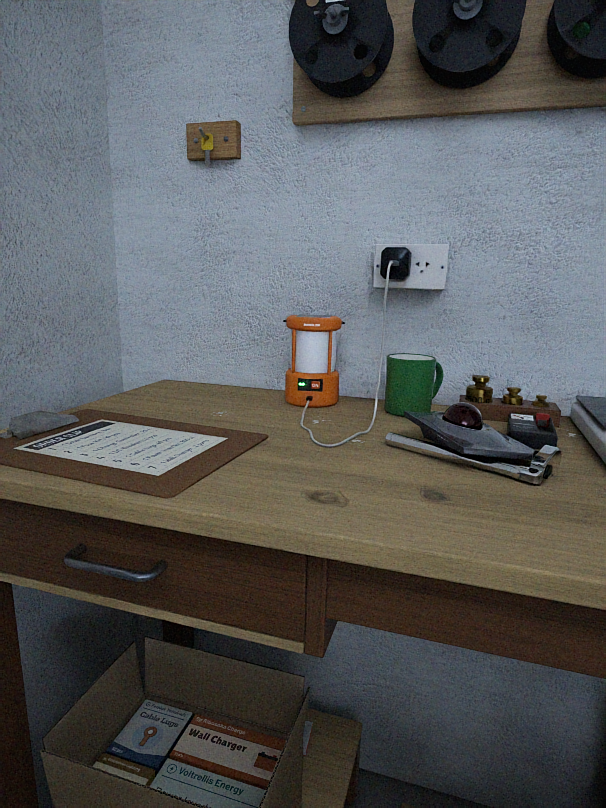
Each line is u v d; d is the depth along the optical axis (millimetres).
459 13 699
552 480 571
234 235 969
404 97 818
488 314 867
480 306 868
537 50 753
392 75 816
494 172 819
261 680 864
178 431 702
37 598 935
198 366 1051
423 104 812
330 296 940
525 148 799
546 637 429
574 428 785
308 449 653
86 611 1069
